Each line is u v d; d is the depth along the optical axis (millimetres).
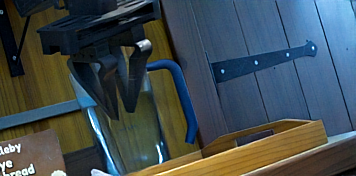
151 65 1450
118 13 935
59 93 1585
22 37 1501
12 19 1560
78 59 943
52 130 1355
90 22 911
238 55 1884
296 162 1111
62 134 1571
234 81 1861
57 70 1592
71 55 947
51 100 1571
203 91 1775
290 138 1164
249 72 1891
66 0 963
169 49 1764
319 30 2062
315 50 2036
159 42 1752
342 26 2116
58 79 1589
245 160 1102
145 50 971
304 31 2029
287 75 1964
